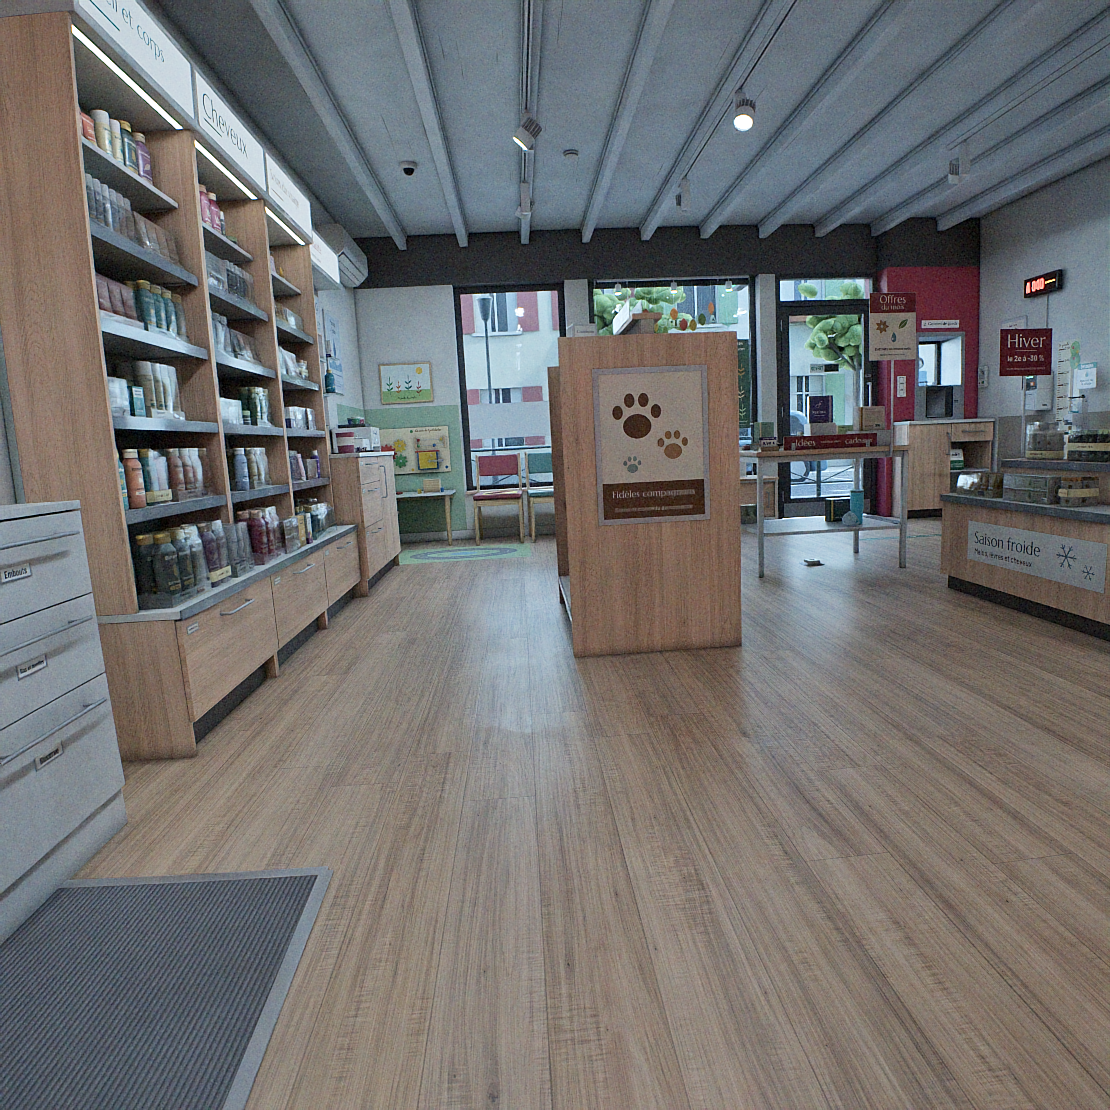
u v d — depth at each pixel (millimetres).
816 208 6278
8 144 1809
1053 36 3450
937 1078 916
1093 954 1113
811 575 4360
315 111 4005
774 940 1216
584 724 2232
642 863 1472
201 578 2285
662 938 1240
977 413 6952
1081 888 1282
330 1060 1005
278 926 1309
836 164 5035
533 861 1500
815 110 4052
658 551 2894
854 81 3943
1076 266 5514
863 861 1427
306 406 4197
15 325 1884
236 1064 995
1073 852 1396
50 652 1467
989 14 3260
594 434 2803
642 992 1115
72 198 1844
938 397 7197
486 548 6265
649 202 5959
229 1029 1061
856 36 3463
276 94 3772
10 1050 1014
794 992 1093
